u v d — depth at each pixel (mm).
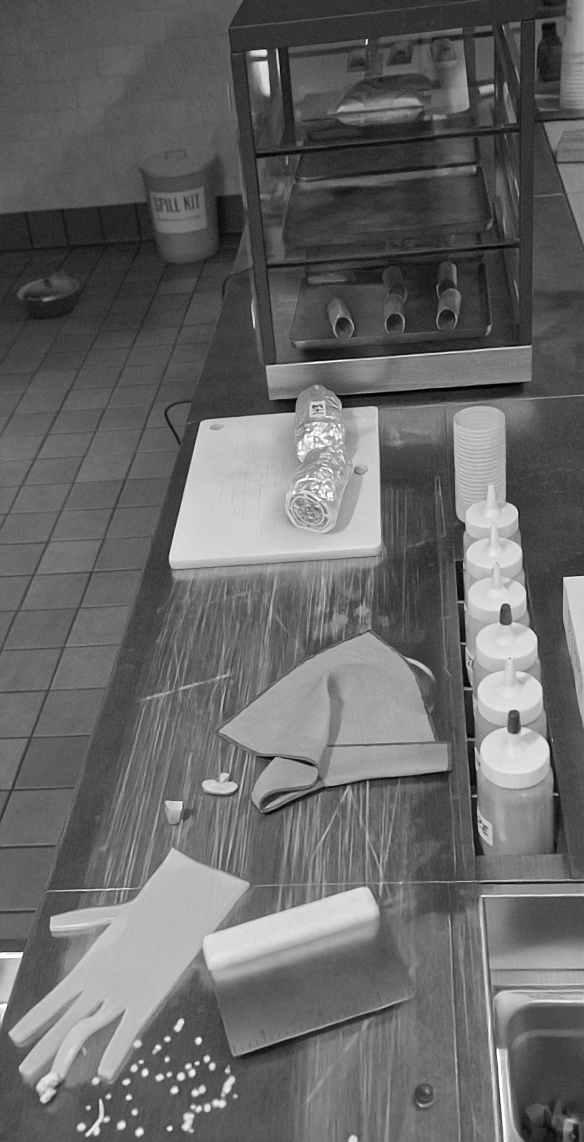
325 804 1193
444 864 1115
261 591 1505
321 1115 928
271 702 1326
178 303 4790
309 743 1237
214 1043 988
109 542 3373
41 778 2612
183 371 4260
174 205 5023
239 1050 967
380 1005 987
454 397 1880
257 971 1026
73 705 2802
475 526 1421
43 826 2492
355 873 1117
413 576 1497
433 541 1556
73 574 3261
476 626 1391
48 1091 960
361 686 1325
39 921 1112
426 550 1541
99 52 5087
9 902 2335
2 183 5375
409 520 1603
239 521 1621
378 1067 955
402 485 1679
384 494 1665
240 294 2329
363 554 1541
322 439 1698
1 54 5122
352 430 1799
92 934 1092
